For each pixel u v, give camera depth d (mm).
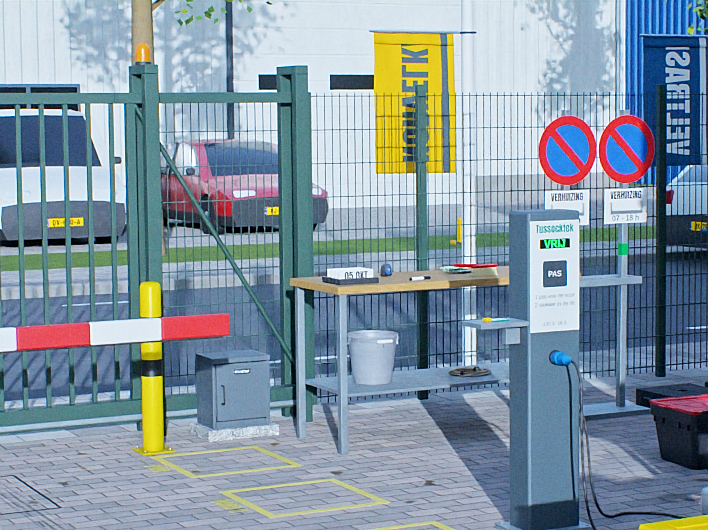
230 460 8660
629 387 10865
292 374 9910
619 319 9921
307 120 9606
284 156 9788
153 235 9239
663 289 11246
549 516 7075
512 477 7129
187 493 7900
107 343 6754
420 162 10335
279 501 7712
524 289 6973
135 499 7786
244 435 9257
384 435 9301
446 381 9127
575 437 7106
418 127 10326
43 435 9416
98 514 7495
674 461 8447
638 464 8446
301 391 9216
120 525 7285
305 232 9651
